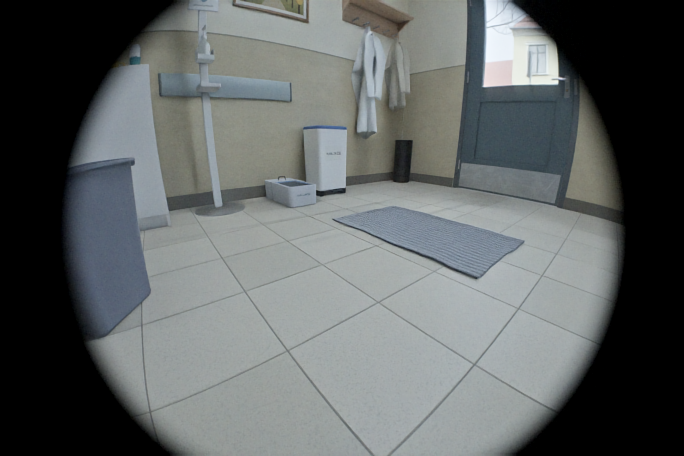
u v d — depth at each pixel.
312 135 2.002
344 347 0.566
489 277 0.859
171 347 0.539
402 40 2.575
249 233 1.265
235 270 0.900
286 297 0.749
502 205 1.893
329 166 2.077
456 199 2.060
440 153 2.644
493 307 0.697
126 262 0.618
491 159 2.247
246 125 1.855
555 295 0.736
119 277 0.591
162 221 1.343
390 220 1.471
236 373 0.488
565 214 1.684
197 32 1.451
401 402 0.434
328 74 2.157
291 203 1.727
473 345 0.562
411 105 2.788
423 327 0.628
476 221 1.486
